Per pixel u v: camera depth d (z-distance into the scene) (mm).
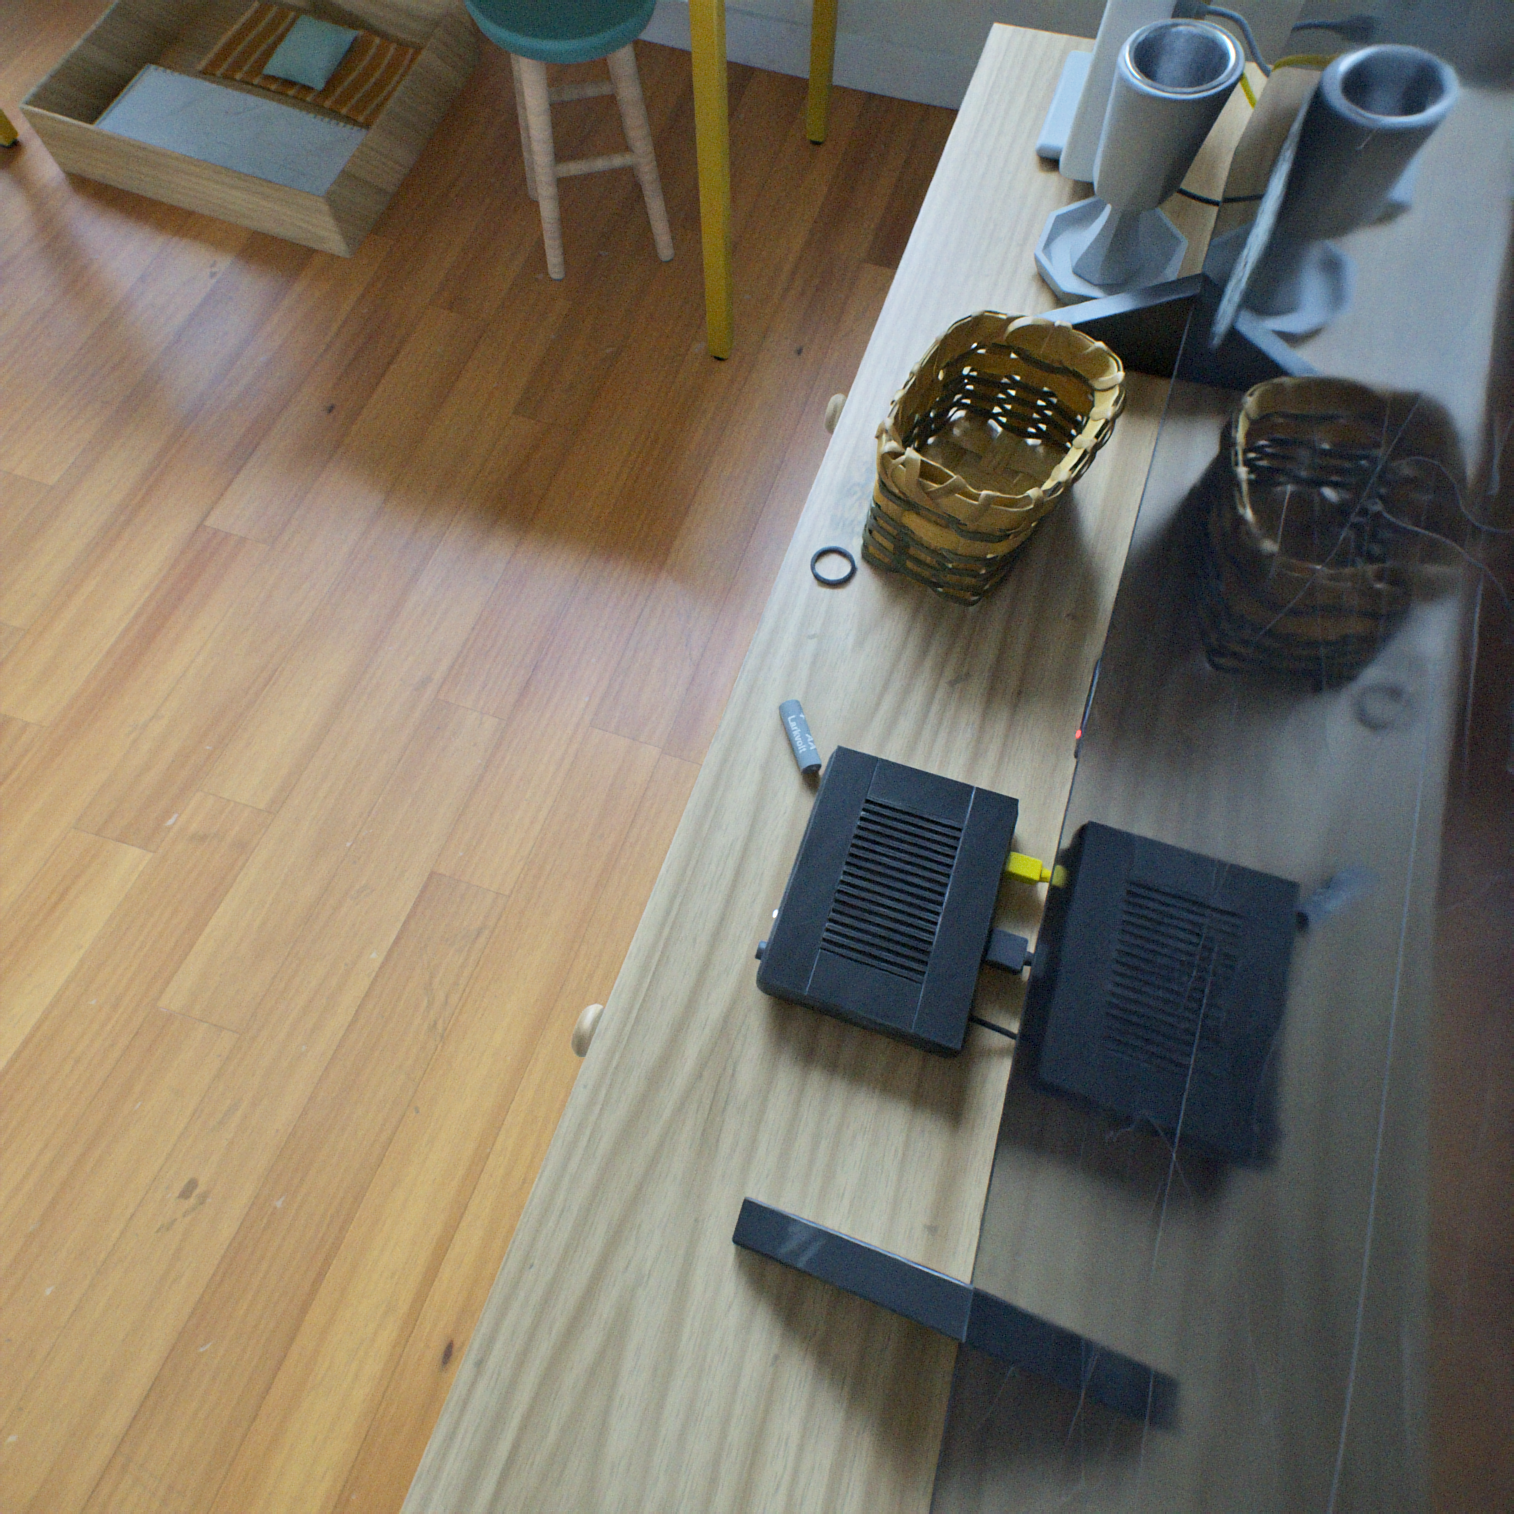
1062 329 665
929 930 572
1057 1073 414
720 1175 546
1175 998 304
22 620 1289
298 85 1695
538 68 1311
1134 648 519
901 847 592
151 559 1327
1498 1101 161
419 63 1598
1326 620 282
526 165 1556
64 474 1384
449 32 1649
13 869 1153
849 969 562
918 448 742
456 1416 506
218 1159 1023
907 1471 495
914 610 699
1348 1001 209
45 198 1596
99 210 1589
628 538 1341
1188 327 706
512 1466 498
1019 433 757
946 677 676
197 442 1408
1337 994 214
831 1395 506
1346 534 290
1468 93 326
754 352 1479
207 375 1458
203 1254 990
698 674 1251
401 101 1578
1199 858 320
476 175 1632
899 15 1612
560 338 1492
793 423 1423
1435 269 298
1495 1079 163
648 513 1359
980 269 836
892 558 695
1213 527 441
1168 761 389
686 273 1546
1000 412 754
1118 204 758
